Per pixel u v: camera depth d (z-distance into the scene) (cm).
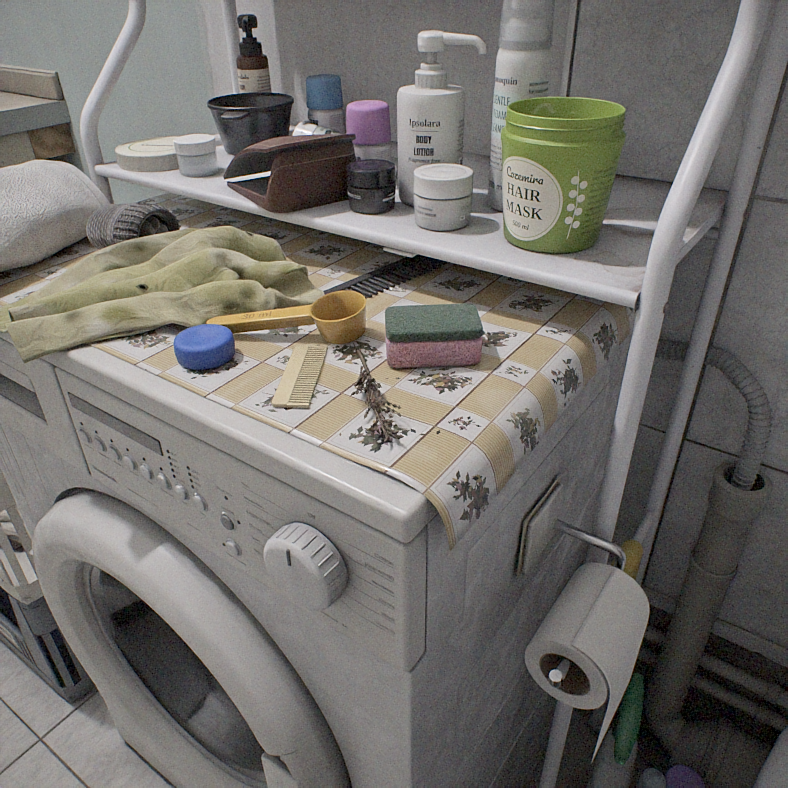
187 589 56.1
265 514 45.9
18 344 51.1
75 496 66.7
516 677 73.2
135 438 52.3
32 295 58.3
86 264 59.3
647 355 49.5
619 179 71.5
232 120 75.6
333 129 84.4
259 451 42.2
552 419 48.4
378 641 44.9
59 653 112.3
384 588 41.3
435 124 59.8
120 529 59.6
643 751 110.7
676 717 98.2
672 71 65.8
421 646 45.2
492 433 42.7
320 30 88.2
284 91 96.4
